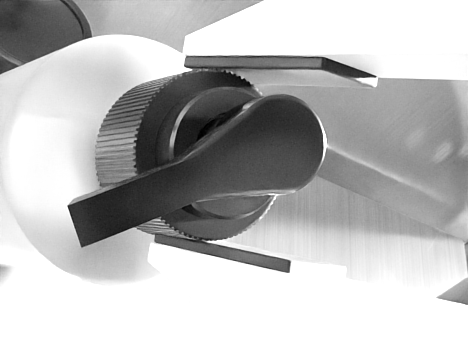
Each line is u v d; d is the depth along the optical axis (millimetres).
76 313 482
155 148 150
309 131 142
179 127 145
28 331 463
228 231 156
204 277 152
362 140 631
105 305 494
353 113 611
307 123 142
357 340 128
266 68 150
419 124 615
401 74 146
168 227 152
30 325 465
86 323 482
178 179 133
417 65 136
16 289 379
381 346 125
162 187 131
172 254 158
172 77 154
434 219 694
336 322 131
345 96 599
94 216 127
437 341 118
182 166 133
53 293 481
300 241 594
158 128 150
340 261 604
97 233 127
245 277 145
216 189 136
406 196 675
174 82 152
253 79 164
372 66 143
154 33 567
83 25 436
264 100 139
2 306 395
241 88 158
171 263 158
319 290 134
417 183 663
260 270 143
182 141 145
